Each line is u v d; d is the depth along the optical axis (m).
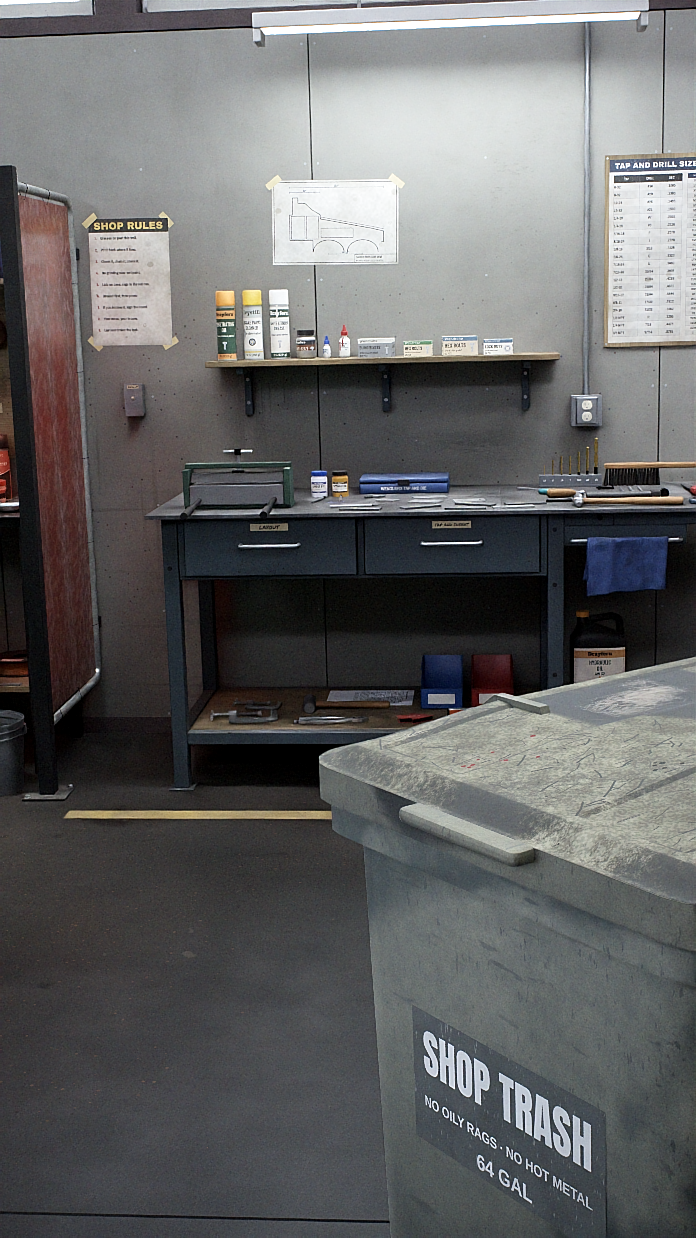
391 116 5.111
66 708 5.086
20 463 4.674
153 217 5.241
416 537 4.678
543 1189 1.556
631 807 1.479
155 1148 2.802
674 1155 1.400
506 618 5.428
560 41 5.020
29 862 4.302
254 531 4.715
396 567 4.702
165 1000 3.409
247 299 5.131
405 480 5.083
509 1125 1.585
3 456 5.337
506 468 5.319
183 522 4.730
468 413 5.291
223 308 5.129
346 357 5.176
